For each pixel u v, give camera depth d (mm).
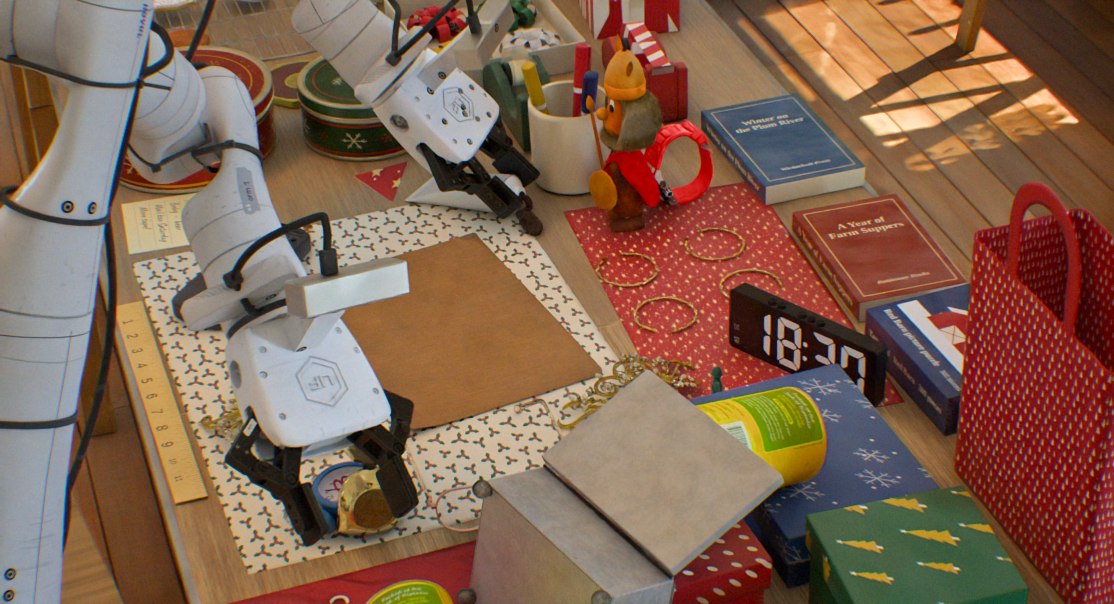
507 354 1975
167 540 2933
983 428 1743
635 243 2127
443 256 2116
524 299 2047
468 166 2123
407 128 2110
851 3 4241
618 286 2064
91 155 1371
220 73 1674
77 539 1978
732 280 2067
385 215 2186
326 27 2075
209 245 1638
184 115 1583
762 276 2071
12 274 1372
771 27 4161
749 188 2208
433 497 1807
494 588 1650
